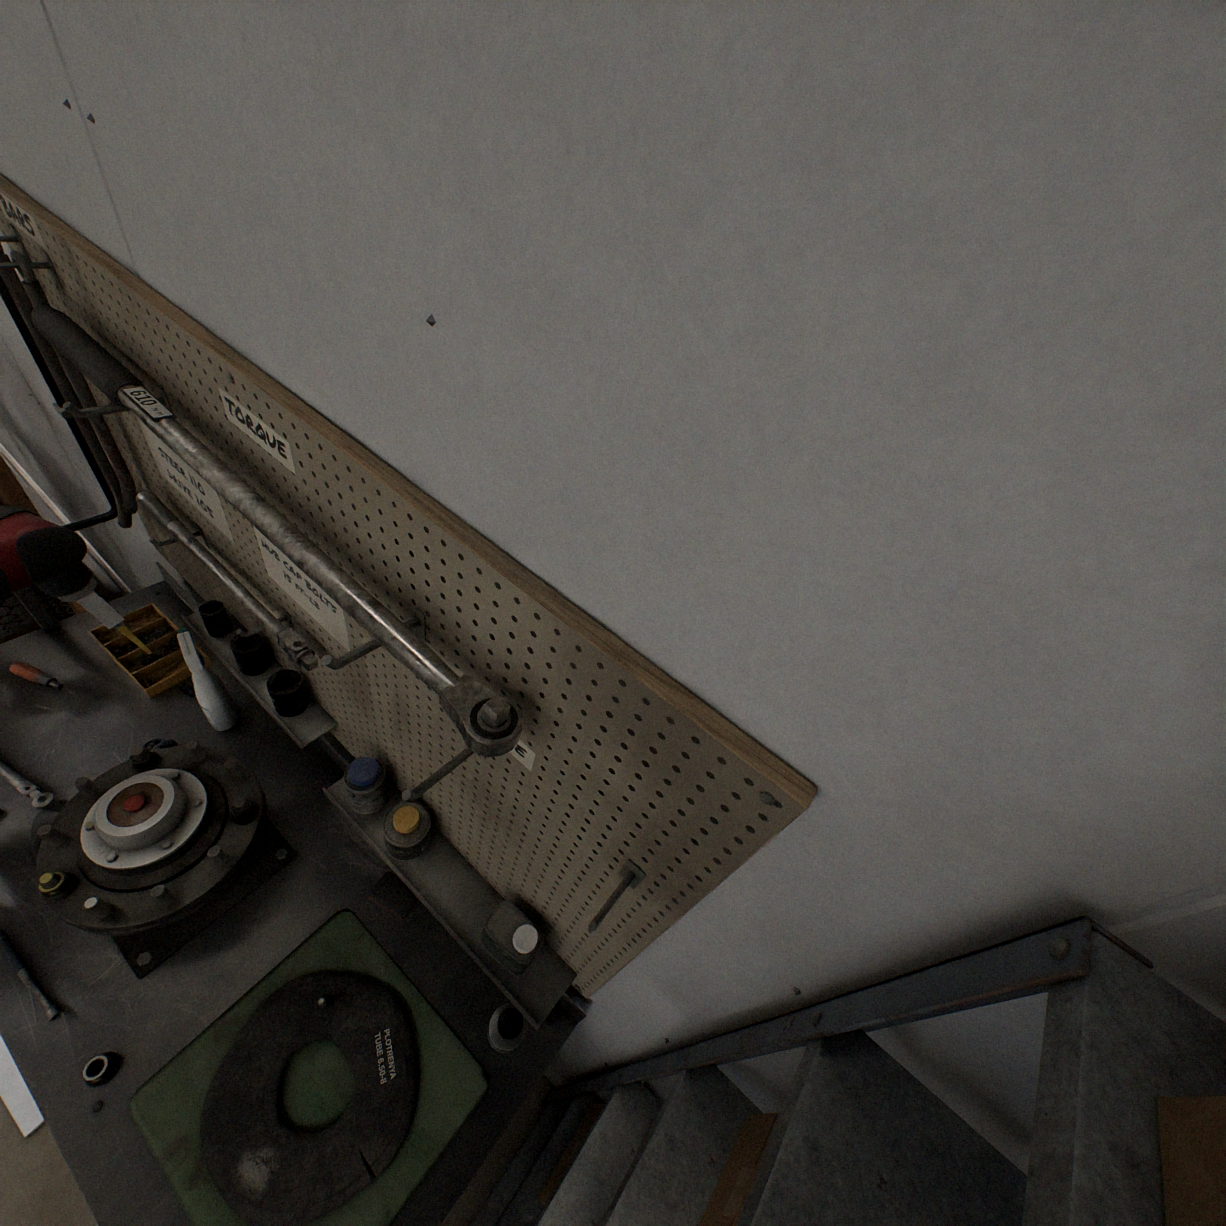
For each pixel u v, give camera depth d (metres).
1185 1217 0.210
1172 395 0.209
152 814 0.935
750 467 0.330
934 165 0.219
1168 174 0.185
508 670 0.584
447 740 0.801
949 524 0.278
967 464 0.261
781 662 0.386
